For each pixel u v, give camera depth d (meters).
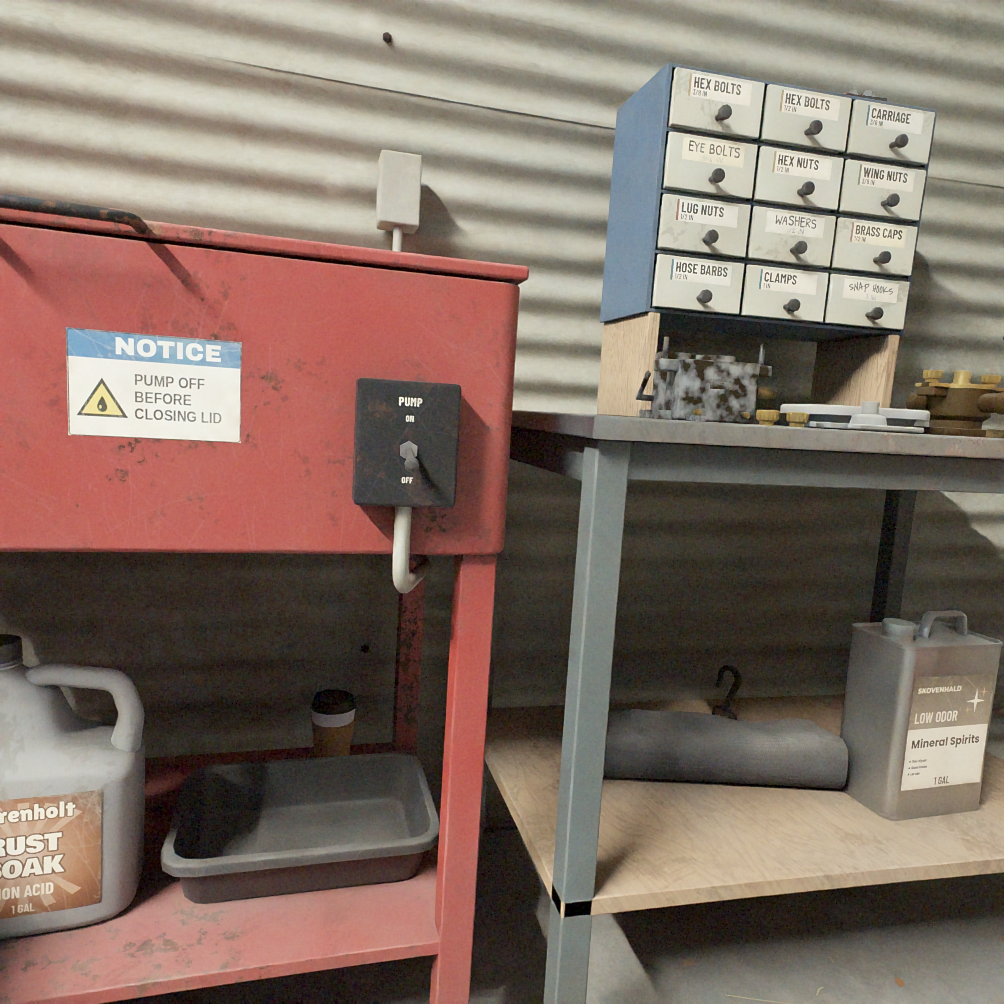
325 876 0.828
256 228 1.121
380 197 1.087
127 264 0.599
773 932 1.138
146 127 1.076
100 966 0.716
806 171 1.079
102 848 0.758
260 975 0.727
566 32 1.187
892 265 1.136
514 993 0.988
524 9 1.168
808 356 1.377
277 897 0.821
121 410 0.613
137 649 1.161
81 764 0.745
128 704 0.783
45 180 1.043
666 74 1.017
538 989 0.997
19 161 1.045
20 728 0.732
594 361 1.294
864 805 1.020
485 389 0.686
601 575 0.738
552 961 0.805
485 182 1.205
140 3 1.045
